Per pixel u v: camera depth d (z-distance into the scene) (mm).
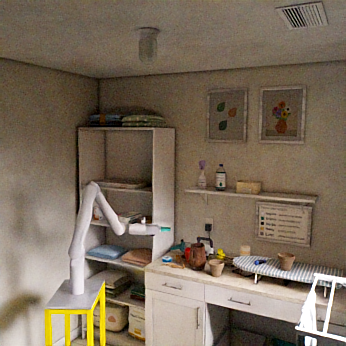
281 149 2780
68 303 2284
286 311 2296
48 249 3061
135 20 1696
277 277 2373
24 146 2783
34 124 2856
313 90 2639
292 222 2782
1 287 2672
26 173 2814
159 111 3236
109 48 2259
